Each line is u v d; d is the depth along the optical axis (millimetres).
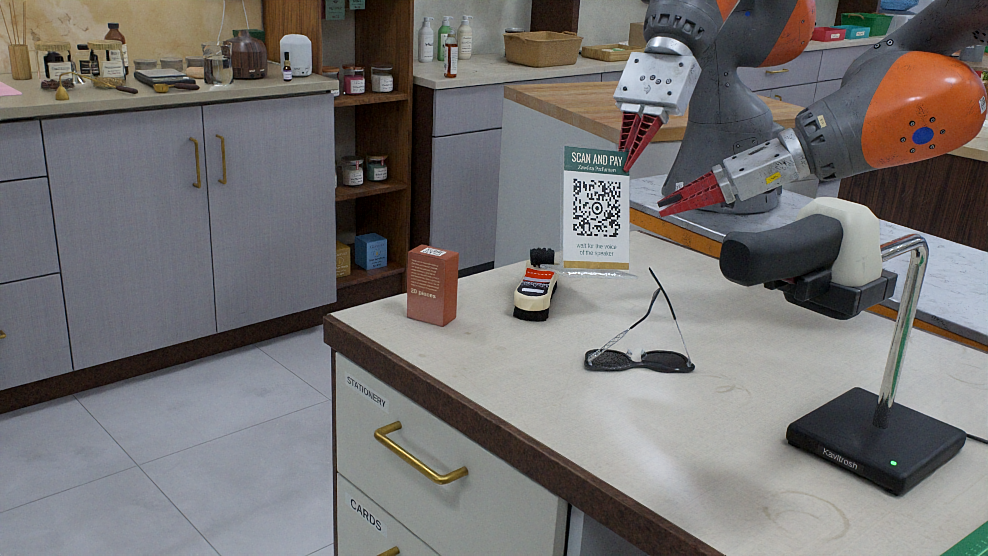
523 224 2921
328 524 2300
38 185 2507
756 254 675
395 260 3683
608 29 4506
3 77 2738
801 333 1269
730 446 984
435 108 3383
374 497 1238
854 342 1250
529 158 2833
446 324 1231
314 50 3093
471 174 3601
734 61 1808
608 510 897
